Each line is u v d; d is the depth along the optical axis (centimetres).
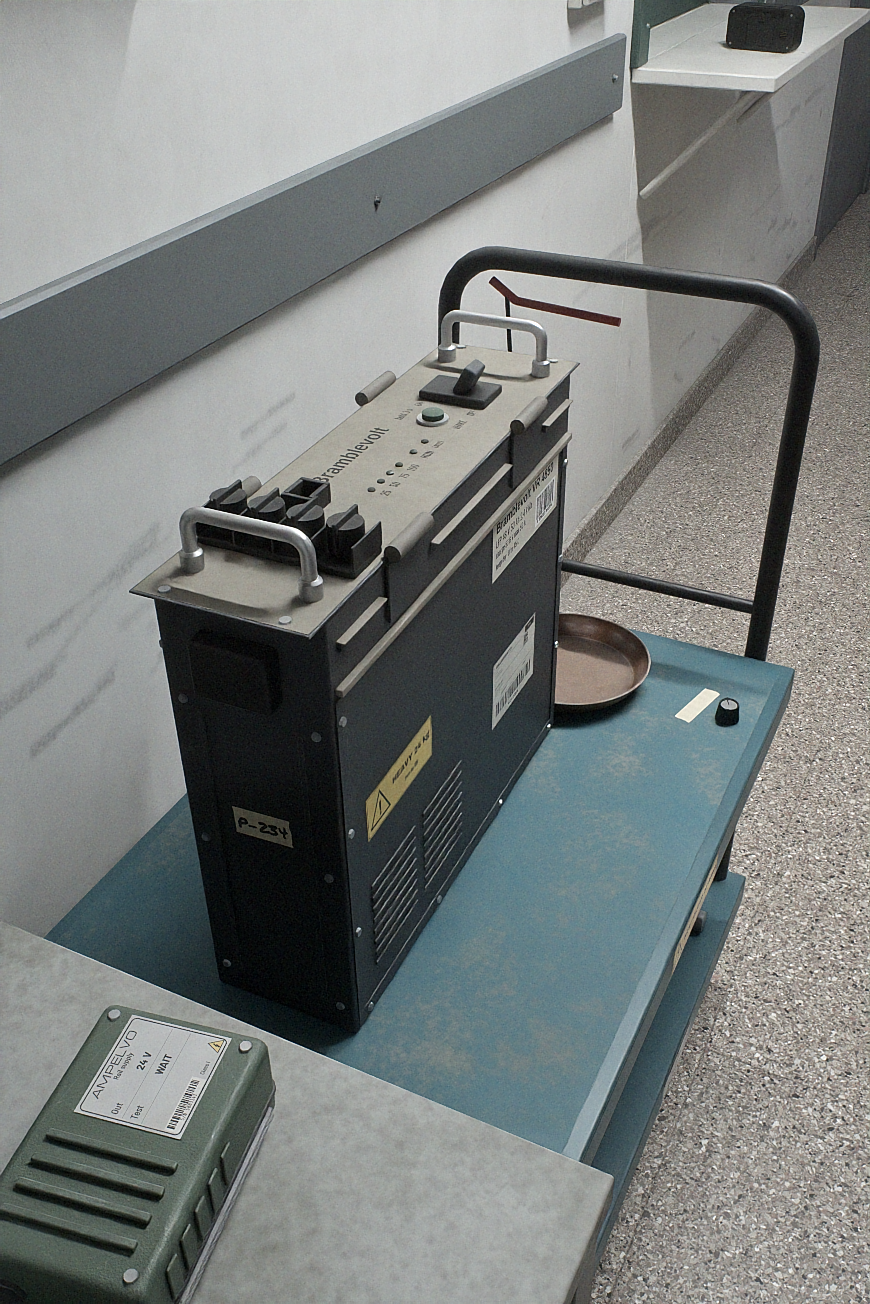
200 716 85.6
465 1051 97.0
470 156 166.4
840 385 339.3
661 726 130.5
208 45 115.5
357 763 85.7
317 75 132.8
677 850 115.1
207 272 120.6
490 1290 52.2
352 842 87.9
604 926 107.5
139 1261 48.3
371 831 90.9
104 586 121.2
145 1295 47.5
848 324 378.2
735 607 140.3
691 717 131.6
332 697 79.5
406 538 82.5
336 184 137.8
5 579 108.5
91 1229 49.1
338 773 83.2
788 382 341.6
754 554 264.6
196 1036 57.1
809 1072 157.2
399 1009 100.5
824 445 308.2
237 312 126.7
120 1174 51.4
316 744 82.2
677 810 119.6
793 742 212.0
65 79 100.6
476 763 110.0
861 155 478.2
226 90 119.5
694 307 302.1
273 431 142.3
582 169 210.9
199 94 116.1
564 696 134.3
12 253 100.0
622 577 145.2
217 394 130.5
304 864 89.6
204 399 128.6
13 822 117.5
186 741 88.0
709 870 114.1
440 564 91.1
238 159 123.9
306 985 97.8
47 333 103.0
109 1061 56.0
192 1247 50.8
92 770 126.8
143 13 106.8
